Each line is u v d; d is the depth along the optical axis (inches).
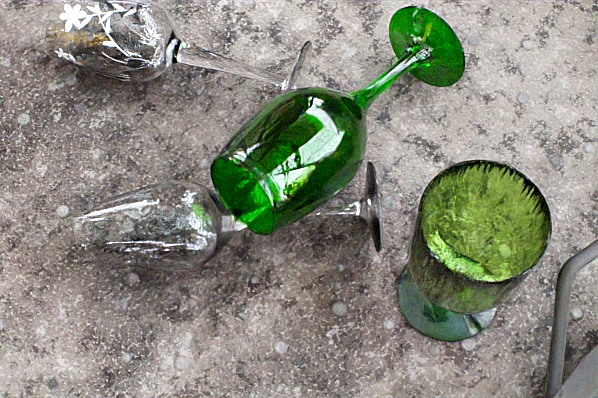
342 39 29.69
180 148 27.97
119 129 28.21
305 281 26.30
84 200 27.22
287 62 29.29
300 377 25.16
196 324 25.72
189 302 25.98
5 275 26.20
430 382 25.15
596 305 26.12
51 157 27.78
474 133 28.36
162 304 25.94
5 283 26.10
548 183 27.70
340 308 25.99
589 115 28.71
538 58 29.55
